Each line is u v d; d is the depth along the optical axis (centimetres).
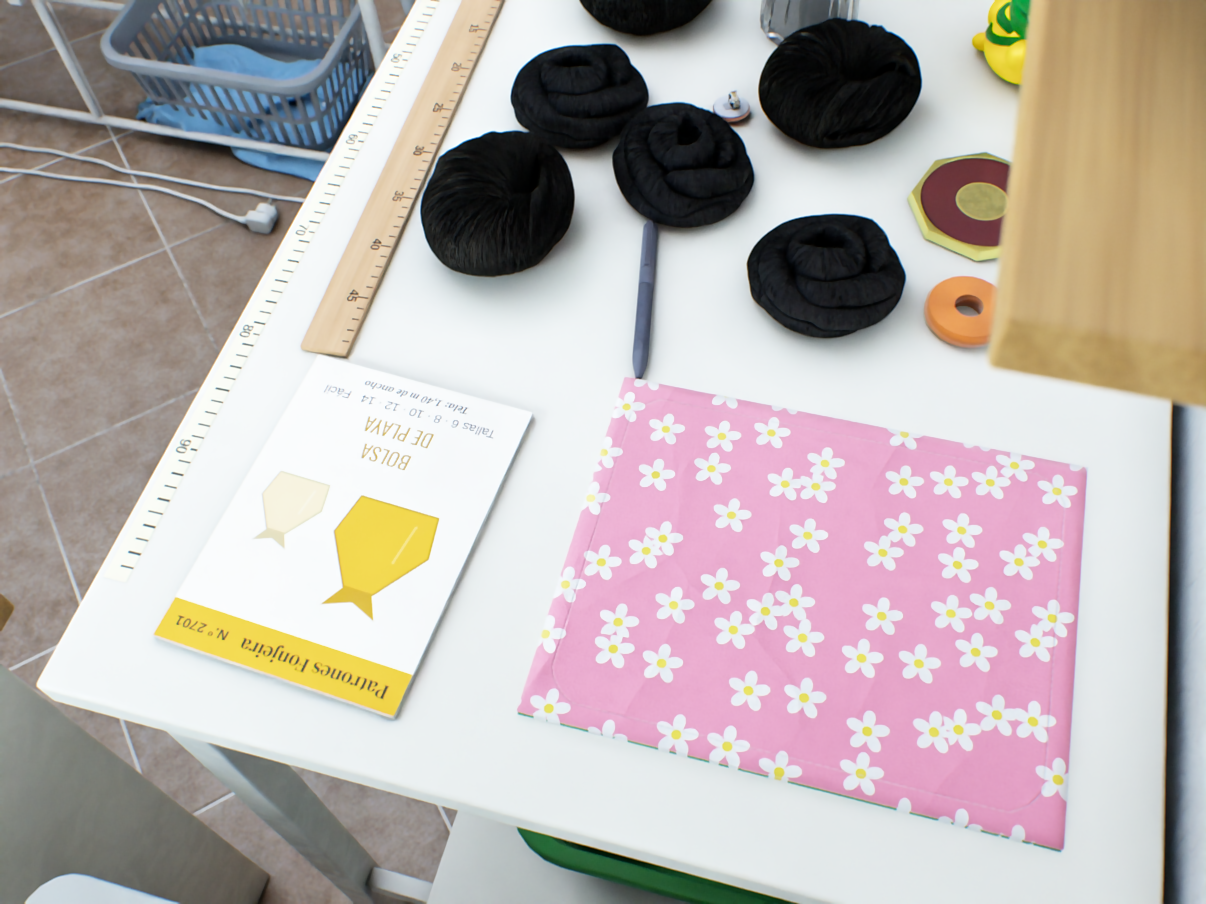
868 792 61.1
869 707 63.7
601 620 67.2
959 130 88.4
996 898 58.8
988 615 66.3
